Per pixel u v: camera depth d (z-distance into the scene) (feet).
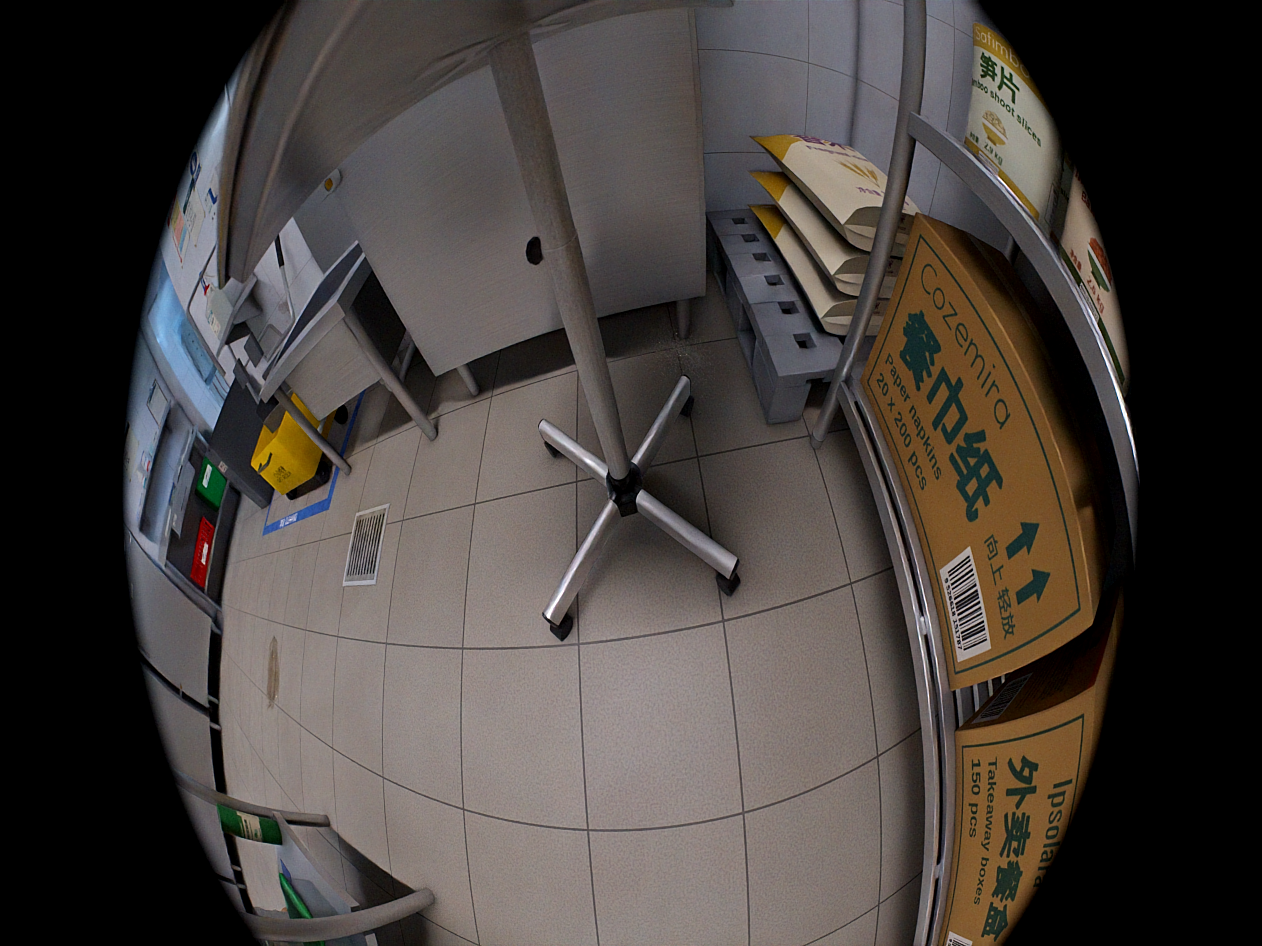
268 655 2.333
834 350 2.061
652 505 1.976
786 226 2.323
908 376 1.209
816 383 2.522
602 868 1.435
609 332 3.151
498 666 2.044
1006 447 0.605
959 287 0.719
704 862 1.372
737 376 2.674
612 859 1.456
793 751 1.543
